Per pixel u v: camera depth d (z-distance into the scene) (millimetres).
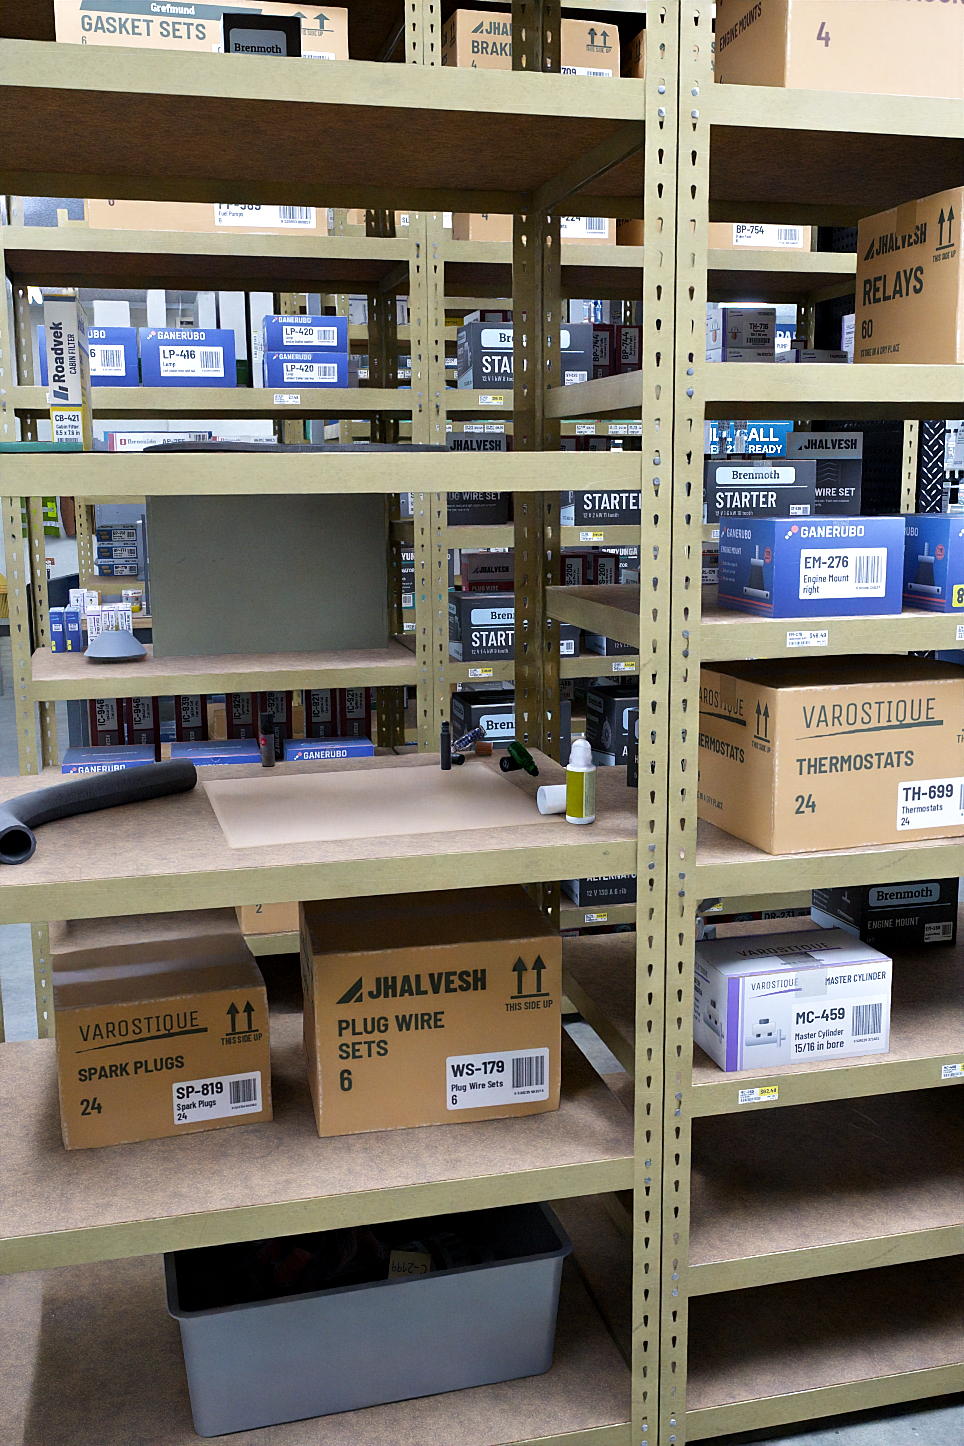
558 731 2334
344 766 2183
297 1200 1713
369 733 3719
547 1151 1829
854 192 2187
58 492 1505
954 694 1848
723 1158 2153
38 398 2891
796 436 3515
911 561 1880
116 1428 1878
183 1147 1847
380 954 1844
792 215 2278
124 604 4702
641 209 2216
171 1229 1678
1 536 11671
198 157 1910
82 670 3132
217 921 3311
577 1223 2380
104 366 2925
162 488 1531
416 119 1714
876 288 1920
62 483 1505
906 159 1956
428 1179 1759
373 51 3435
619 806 2076
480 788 2022
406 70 1519
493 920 1960
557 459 1633
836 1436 1967
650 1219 1835
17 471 1492
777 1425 1991
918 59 1687
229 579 3365
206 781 2082
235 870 1623
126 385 2941
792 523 1741
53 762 3613
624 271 3458
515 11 2121
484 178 2062
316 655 3359
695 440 1669
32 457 1493
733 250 3196
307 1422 1887
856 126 1652
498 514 3352
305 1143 1856
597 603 1993
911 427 3408
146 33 2837
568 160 1946
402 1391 1921
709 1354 2025
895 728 1829
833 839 1827
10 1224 1661
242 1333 1829
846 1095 1878
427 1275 1881
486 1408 1912
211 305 5768
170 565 3326
